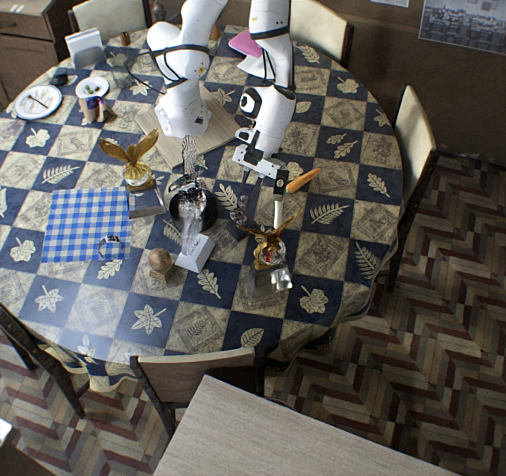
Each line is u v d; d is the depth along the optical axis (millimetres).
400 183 1978
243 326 1701
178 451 1401
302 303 1738
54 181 2013
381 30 2574
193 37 1769
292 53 1741
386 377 2384
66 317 1725
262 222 1900
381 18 2523
